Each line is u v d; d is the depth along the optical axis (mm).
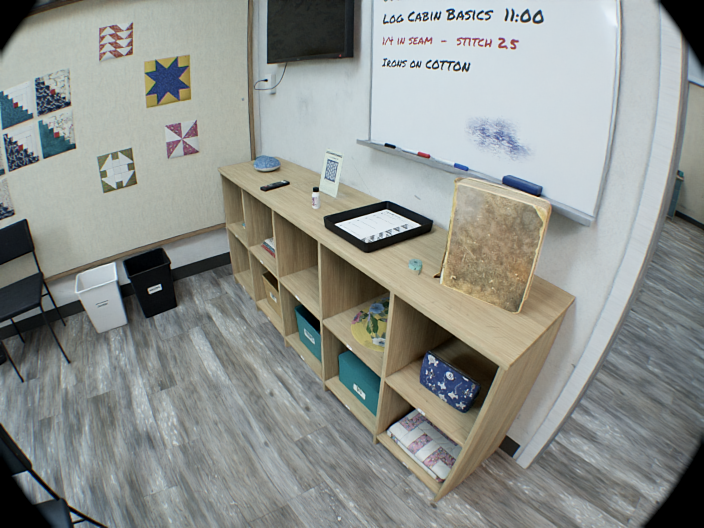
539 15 708
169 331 1943
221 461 1243
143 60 1652
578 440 1256
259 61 2121
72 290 1923
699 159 3562
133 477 1081
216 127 2147
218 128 2159
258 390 1615
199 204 2298
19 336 1673
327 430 1431
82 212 1787
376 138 1430
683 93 495
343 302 1445
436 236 1233
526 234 754
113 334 1861
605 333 827
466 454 918
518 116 897
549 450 1244
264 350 1865
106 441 1205
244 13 1883
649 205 644
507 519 986
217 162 2257
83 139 1621
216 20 1802
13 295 1357
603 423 1306
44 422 1177
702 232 3703
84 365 1593
